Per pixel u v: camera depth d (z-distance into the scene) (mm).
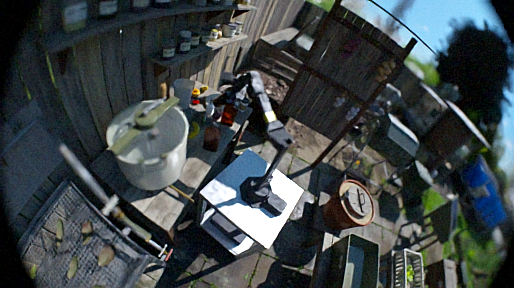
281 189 1127
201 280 1150
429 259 1991
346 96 1660
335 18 1221
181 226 1392
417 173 2299
